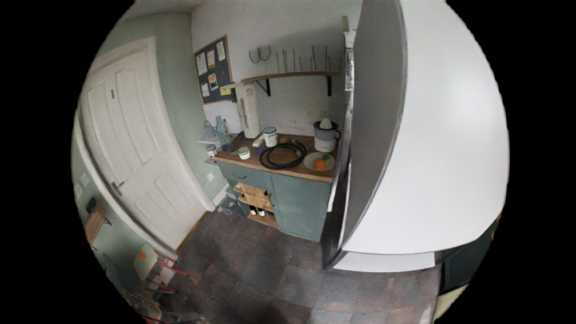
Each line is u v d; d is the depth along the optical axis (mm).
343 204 1494
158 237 789
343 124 926
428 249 301
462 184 138
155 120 797
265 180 811
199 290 653
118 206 391
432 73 99
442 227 219
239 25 658
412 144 177
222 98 1083
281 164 723
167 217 957
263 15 582
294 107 934
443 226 215
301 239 1199
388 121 219
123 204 478
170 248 884
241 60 837
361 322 377
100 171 265
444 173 162
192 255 972
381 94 261
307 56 701
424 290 338
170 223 980
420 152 175
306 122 968
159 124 839
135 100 544
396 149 196
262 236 1250
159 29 401
